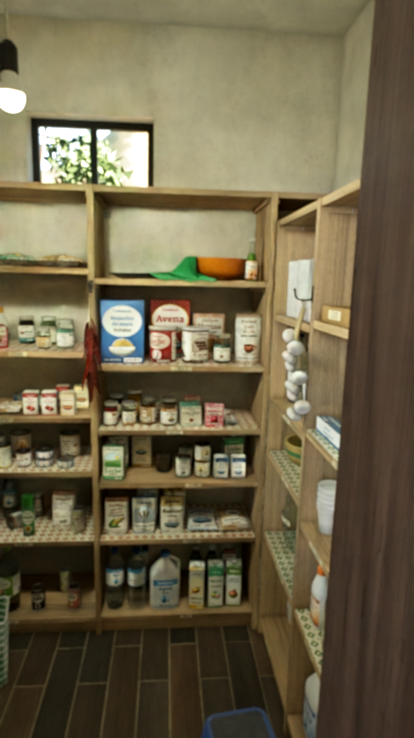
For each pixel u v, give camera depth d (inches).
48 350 80.74
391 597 5.13
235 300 94.63
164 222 90.77
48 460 85.66
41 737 70.12
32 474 83.66
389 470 5.20
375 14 5.65
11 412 84.43
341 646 6.56
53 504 90.08
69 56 84.19
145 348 95.06
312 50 87.06
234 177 90.20
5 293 90.98
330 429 56.20
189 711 74.90
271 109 88.43
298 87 88.07
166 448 99.37
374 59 5.67
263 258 84.41
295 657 68.67
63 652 86.12
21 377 94.24
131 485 85.48
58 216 89.10
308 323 63.89
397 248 5.06
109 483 85.13
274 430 84.28
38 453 85.38
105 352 82.54
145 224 90.57
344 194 49.44
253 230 92.33
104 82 85.41
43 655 85.33
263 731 62.72
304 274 69.42
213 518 93.90
